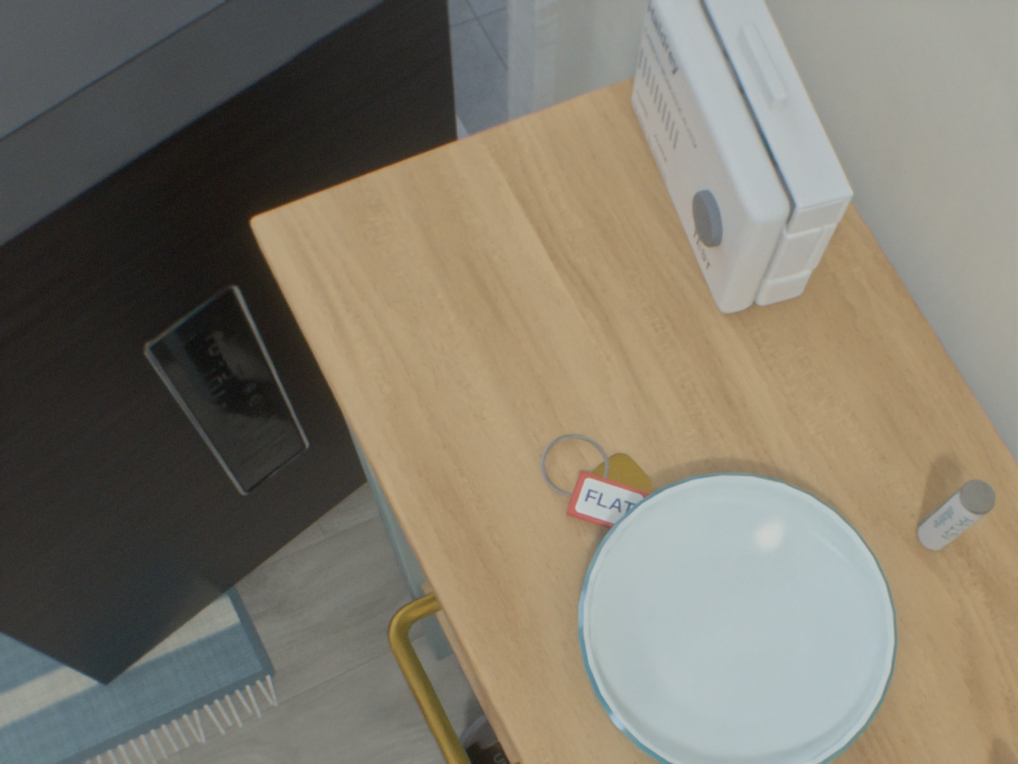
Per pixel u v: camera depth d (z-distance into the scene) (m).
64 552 0.904
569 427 0.465
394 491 0.449
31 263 0.631
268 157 0.711
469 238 0.482
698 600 0.446
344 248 0.474
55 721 1.169
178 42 0.652
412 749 1.208
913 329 0.496
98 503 0.884
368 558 1.256
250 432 0.977
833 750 0.411
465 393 0.463
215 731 1.188
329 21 0.668
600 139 0.502
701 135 0.434
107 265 0.679
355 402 0.457
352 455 1.179
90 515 0.889
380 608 1.243
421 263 0.476
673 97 0.450
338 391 0.457
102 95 0.636
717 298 0.477
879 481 0.475
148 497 0.935
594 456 0.463
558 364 0.471
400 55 0.727
